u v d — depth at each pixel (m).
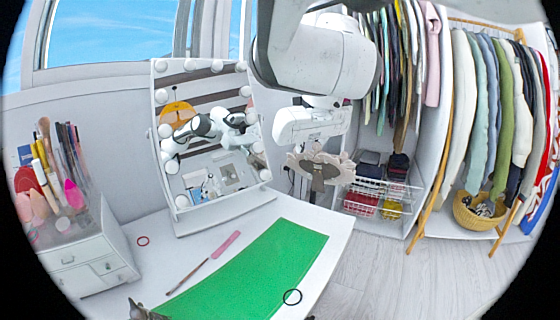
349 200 0.945
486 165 0.296
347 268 0.595
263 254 0.310
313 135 0.366
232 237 0.355
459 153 0.422
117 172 0.310
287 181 1.183
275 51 0.143
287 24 0.097
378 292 0.395
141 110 0.379
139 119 0.376
